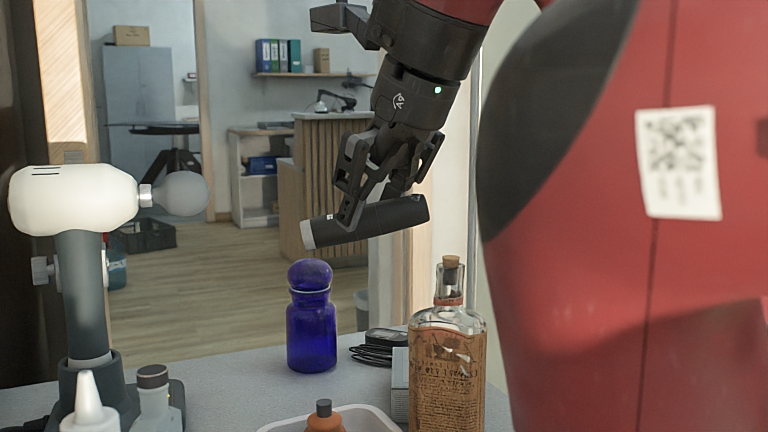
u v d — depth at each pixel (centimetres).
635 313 25.8
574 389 29.2
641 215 21.4
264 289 416.1
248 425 67.1
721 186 19.2
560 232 24.6
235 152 596.5
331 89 658.7
